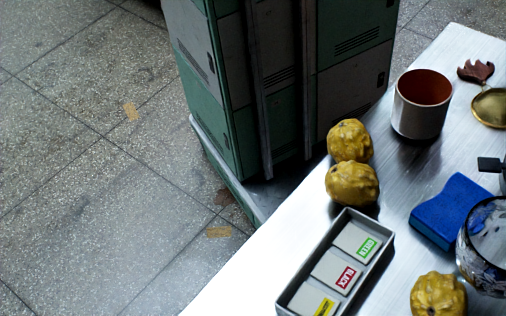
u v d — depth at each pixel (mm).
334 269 693
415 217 714
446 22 2370
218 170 1846
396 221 740
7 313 1685
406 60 2242
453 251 705
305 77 1451
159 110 2178
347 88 1633
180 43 1547
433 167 790
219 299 690
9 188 1992
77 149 2084
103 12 2620
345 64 1550
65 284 1731
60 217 1893
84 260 1779
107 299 1687
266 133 1528
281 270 708
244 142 1557
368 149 761
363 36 1507
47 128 2166
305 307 665
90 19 2594
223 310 681
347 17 1423
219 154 1800
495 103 821
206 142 1838
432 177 780
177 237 1804
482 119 834
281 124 1588
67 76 2351
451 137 822
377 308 666
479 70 893
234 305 684
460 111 853
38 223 1885
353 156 753
